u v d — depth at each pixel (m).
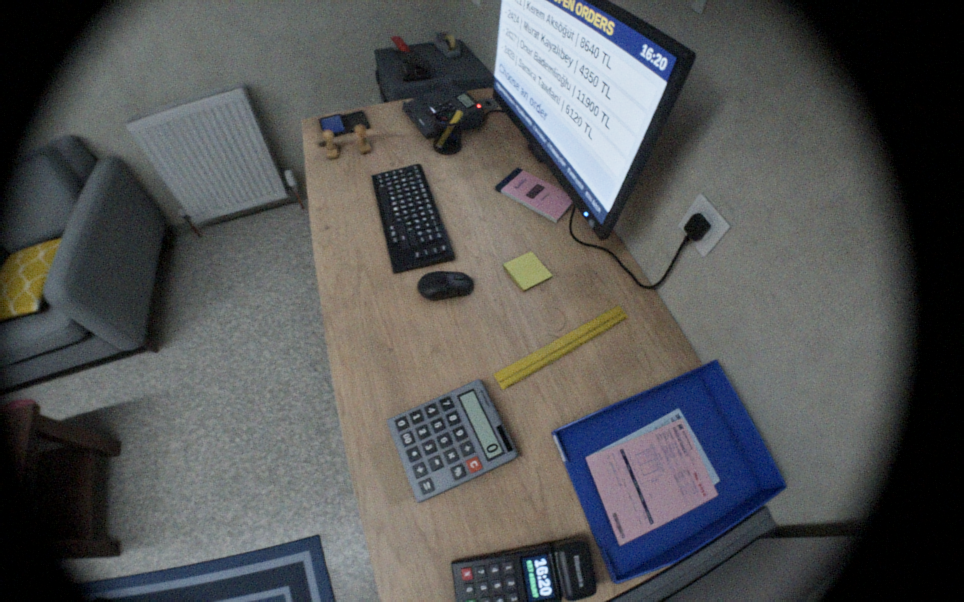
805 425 0.451
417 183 0.861
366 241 0.794
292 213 1.864
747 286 0.519
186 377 1.373
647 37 0.384
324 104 1.510
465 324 0.691
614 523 0.503
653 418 0.595
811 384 0.434
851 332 0.363
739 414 0.555
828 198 0.356
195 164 1.408
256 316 1.533
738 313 0.548
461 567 0.464
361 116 1.061
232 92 1.224
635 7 0.544
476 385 0.599
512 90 0.777
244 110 1.303
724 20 0.403
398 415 0.585
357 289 0.728
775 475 0.491
